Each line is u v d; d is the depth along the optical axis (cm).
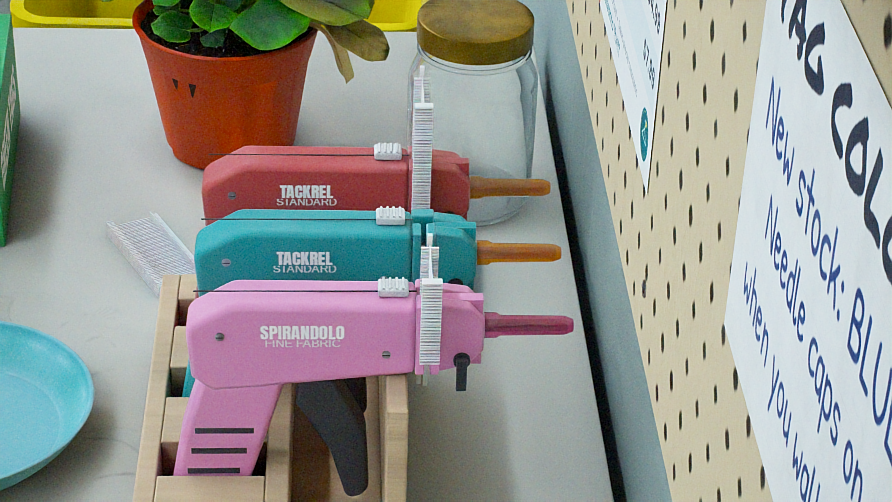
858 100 50.9
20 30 146.1
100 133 133.9
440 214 98.7
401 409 91.9
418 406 110.1
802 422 56.8
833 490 53.2
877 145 49.1
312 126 135.7
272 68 125.2
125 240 121.4
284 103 128.2
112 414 108.5
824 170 54.4
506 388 111.7
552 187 130.1
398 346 92.9
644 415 101.2
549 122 146.8
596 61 102.6
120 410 108.9
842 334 52.4
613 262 112.7
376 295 92.5
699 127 73.4
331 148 103.6
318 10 122.8
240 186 102.3
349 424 95.7
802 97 57.0
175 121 128.5
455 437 107.9
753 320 63.5
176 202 127.0
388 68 143.1
